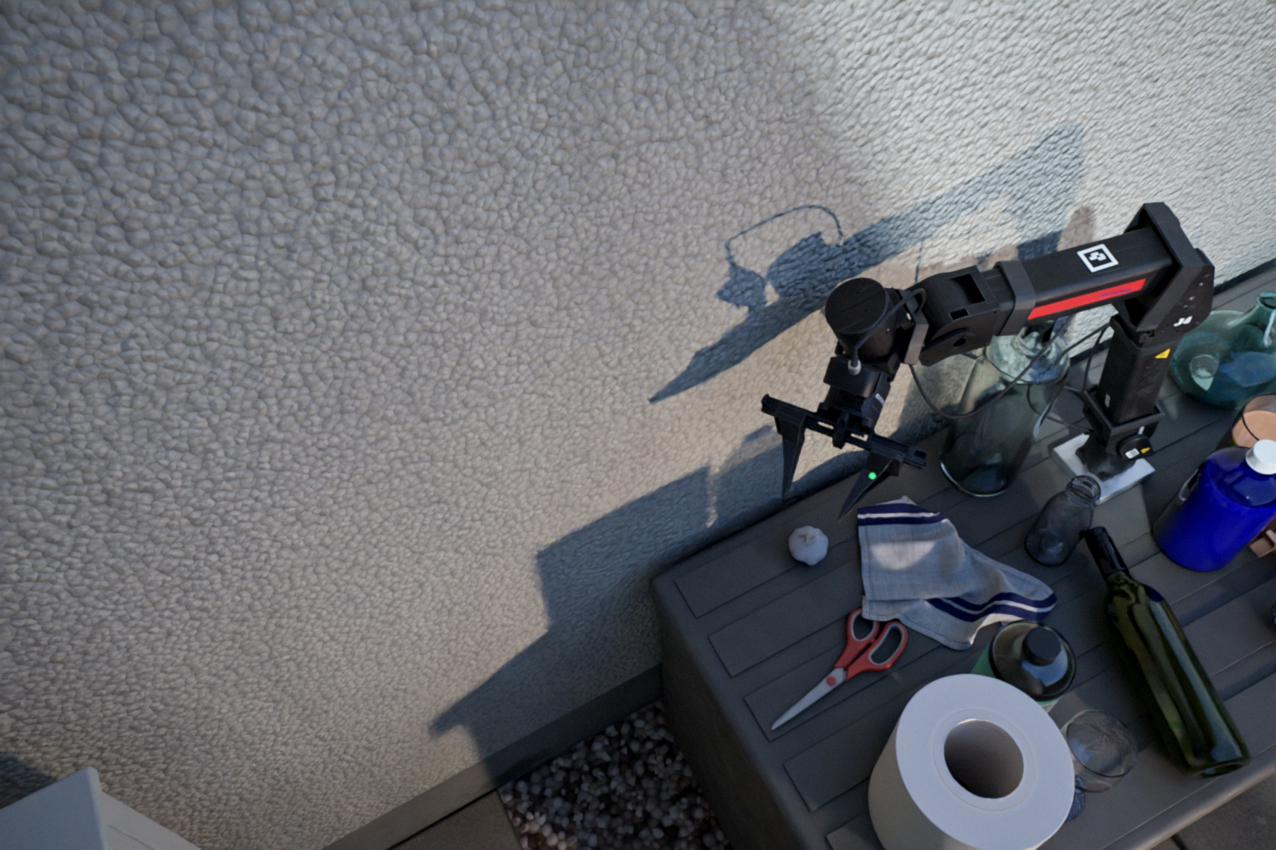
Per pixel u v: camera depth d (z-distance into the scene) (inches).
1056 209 48.14
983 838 39.37
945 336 40.14
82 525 32.59
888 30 33.73
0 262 24.96
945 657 51.02
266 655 43.31
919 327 39.68
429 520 41.76
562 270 34.48
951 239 45.52
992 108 39.76
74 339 27.43
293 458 34.94
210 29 23.21
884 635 51.09
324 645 45.00
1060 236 50.35
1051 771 40.64
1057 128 43.05
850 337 39.07
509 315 34.85
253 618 40.84
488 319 34.49
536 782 70.17
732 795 59.06
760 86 32.69
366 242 29.57
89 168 24.24
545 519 46.31
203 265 27.57
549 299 35.25
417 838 68.29
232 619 40.20
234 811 52.62
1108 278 40.39
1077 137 44.35
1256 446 47.29
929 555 52.97
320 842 61.26
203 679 42.34
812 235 40.09
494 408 38.31
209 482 33.85
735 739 49.82
